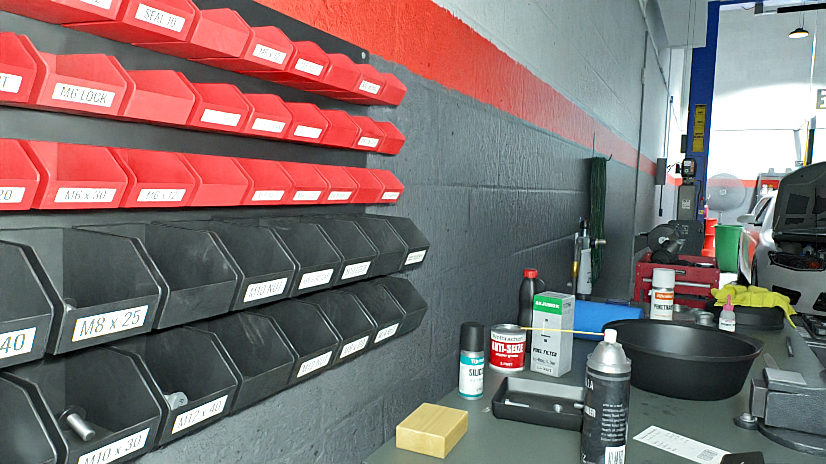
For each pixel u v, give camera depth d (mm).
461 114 1307
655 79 6003
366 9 920
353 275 691
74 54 497
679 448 965
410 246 878
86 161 459
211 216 649
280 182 619
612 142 3489
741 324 1863
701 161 6995
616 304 1754
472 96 1361
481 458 907
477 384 1159
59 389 494
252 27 625
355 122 802
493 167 1531
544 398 1168
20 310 376
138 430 425
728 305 1748
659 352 1177
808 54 10979
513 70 1632
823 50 10865
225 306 507
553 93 2073
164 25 469
